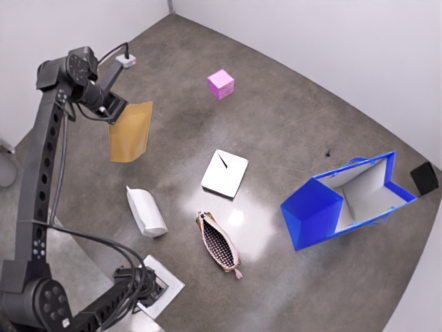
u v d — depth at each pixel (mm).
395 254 767
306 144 947
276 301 724
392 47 690
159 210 848
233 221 833
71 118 409
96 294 1412
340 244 793
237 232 818
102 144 955
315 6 768
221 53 1146
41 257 265
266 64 1115
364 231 807
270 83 1068
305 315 702
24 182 287
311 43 916
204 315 709
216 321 701
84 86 456
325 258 776
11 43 684
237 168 865
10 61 725
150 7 1158
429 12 508
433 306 522
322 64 964
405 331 556
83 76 425
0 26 602
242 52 1148
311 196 604
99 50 1082
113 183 888
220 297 732
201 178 895
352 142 950
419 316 549
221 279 756
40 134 319
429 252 721
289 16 876
